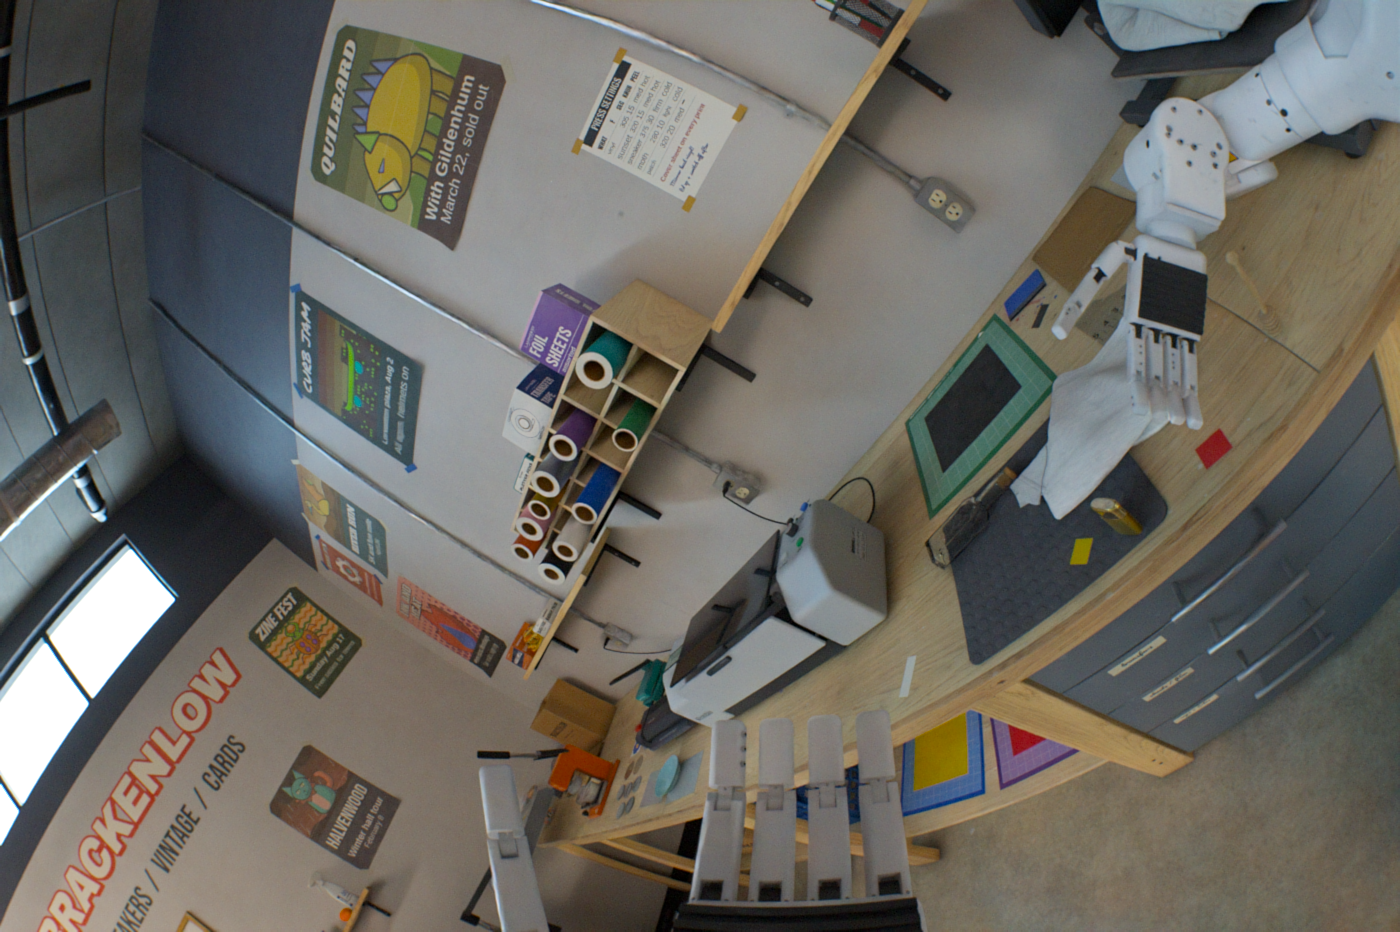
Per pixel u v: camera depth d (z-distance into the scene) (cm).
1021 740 92.8
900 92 74.6
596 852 205.1
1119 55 52.5
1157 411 31.4
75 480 116.9
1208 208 25.3
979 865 93.2
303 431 167.1
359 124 95.8
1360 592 31.6
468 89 88.5
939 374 99.8
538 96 87.8
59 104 52.7
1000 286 89.4
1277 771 40.1
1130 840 62.1
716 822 15.7
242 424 179.8
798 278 99.3
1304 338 23.9
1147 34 36.0
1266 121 18.6
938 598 64.7
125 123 90.7
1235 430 30.4
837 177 86.5
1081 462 46.5
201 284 139.1
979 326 92.0
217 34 79.9
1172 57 32.8
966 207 79.2
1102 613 39.3
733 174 90.5
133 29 65.8
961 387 88.1
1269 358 28.0
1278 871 26.6
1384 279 14.4
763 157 87.5
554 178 97.6
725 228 96.9
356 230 113.4
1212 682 47.5
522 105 89.4
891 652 67.6
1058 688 53.2
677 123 86.8
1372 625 33.1
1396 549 26.0
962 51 67.0
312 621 215.5
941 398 93.8
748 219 94.9
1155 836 57.3
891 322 99.6
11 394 79.9
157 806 101.1
